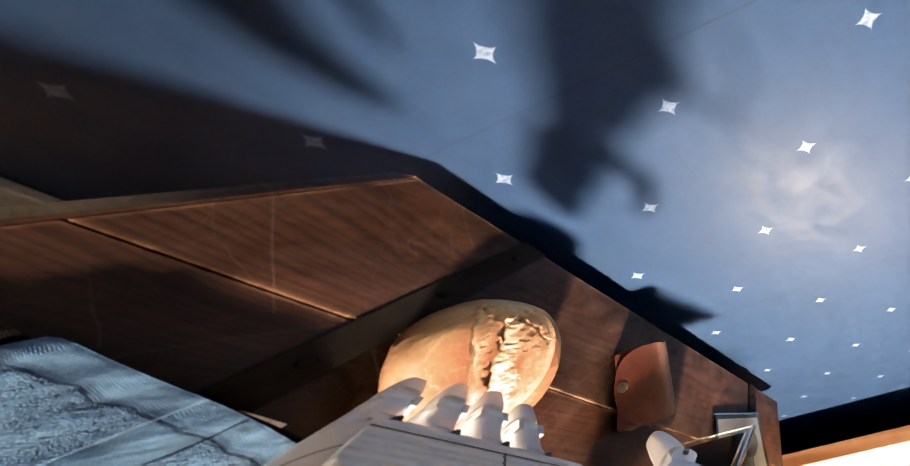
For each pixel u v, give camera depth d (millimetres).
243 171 293
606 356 336
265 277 167
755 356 625
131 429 111
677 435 362
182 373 133
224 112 261
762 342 594
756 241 423
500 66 261
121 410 112
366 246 211
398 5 230
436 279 236
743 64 281
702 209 379
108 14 217
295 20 229
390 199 240
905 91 312
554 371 225
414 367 168
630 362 331
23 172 273
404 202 247
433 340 179
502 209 349
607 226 379
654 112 299
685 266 439
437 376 168
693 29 259
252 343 152
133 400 114
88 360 112
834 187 379
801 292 506
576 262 412
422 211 255
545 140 305
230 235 164
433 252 245
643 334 410
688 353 476
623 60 268
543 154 314
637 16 250
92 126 257
